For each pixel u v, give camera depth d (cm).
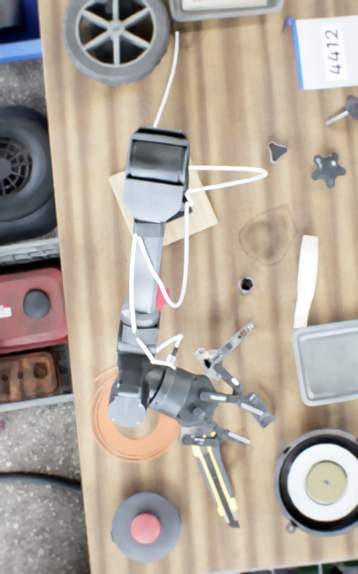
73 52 231.9
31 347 312.3
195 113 236.3
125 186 191.6
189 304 233.5
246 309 233.4
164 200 192.0
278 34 237.5
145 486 230.9
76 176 235.4
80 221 234.8
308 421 231.8
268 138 235.9
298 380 232.4
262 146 235.8
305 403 232.1
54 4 238.0
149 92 236.7
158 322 202.9
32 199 305.5
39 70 323.5
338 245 234.3
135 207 192.7
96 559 229.9
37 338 308.2
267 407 232.0
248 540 230.1
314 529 229.1
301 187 235.2
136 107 236.4
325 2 238.0
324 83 236.7
